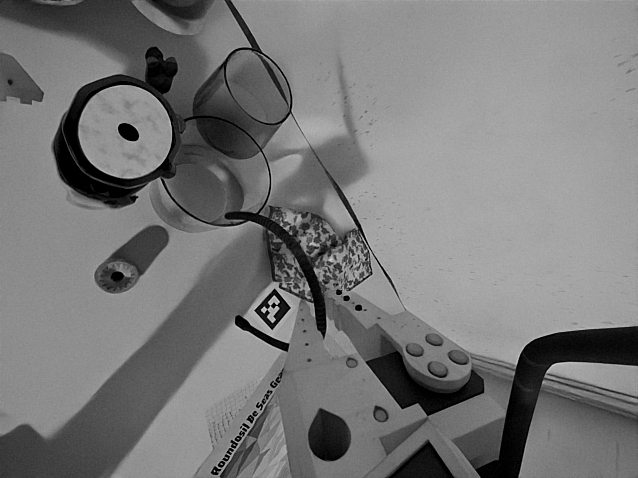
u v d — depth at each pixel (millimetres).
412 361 85
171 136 133
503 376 433
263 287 317
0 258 185
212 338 276
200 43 281
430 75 231
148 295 241
